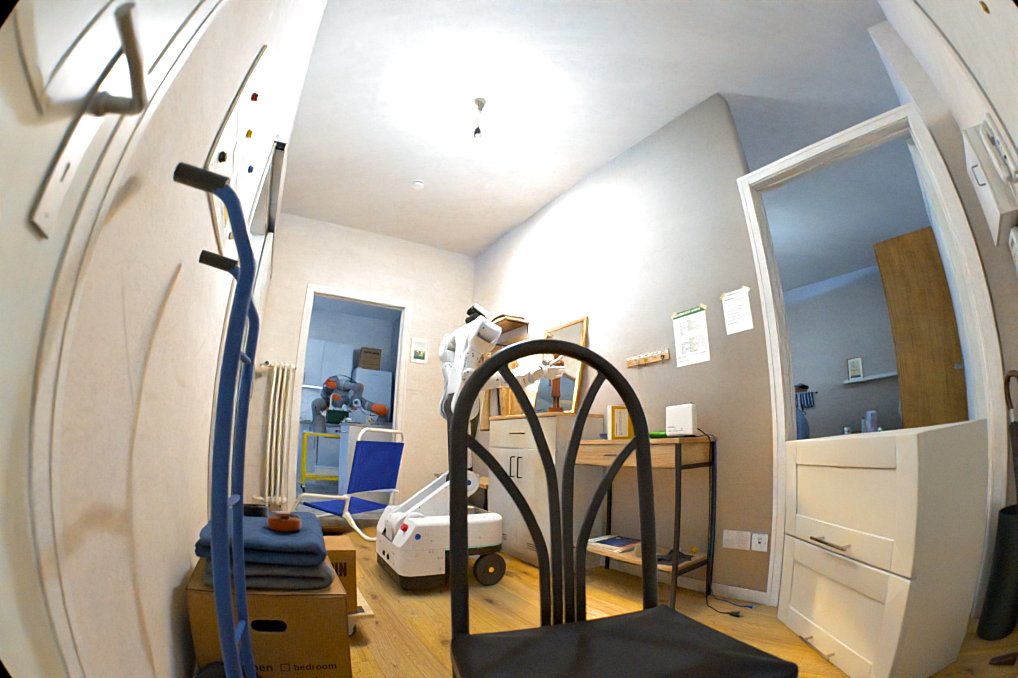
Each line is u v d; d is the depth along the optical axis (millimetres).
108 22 156
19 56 71
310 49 1670
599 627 573
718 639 488
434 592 1802
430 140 2623
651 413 2227
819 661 844
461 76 2058
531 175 3033
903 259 1938
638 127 2426
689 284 2123
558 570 682
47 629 136
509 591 1874
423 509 2000
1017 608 390
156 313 590
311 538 877
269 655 703
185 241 697
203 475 1202
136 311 486
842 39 1372
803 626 1041
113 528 385
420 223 3777
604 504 2403
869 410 3829
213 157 702
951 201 954
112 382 413
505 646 513
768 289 1705
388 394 6163
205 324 1076
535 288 3410
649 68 1924
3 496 131
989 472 780
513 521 2518
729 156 1946
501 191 3259
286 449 3141
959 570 564
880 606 688
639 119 2350
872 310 3935
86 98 185
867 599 754
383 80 2049
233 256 1390
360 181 3066
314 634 779
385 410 5295
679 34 1657
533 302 3406
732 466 1746
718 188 2003
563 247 3157
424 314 4082
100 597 290
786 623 1163
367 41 1750
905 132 1151
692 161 2167
